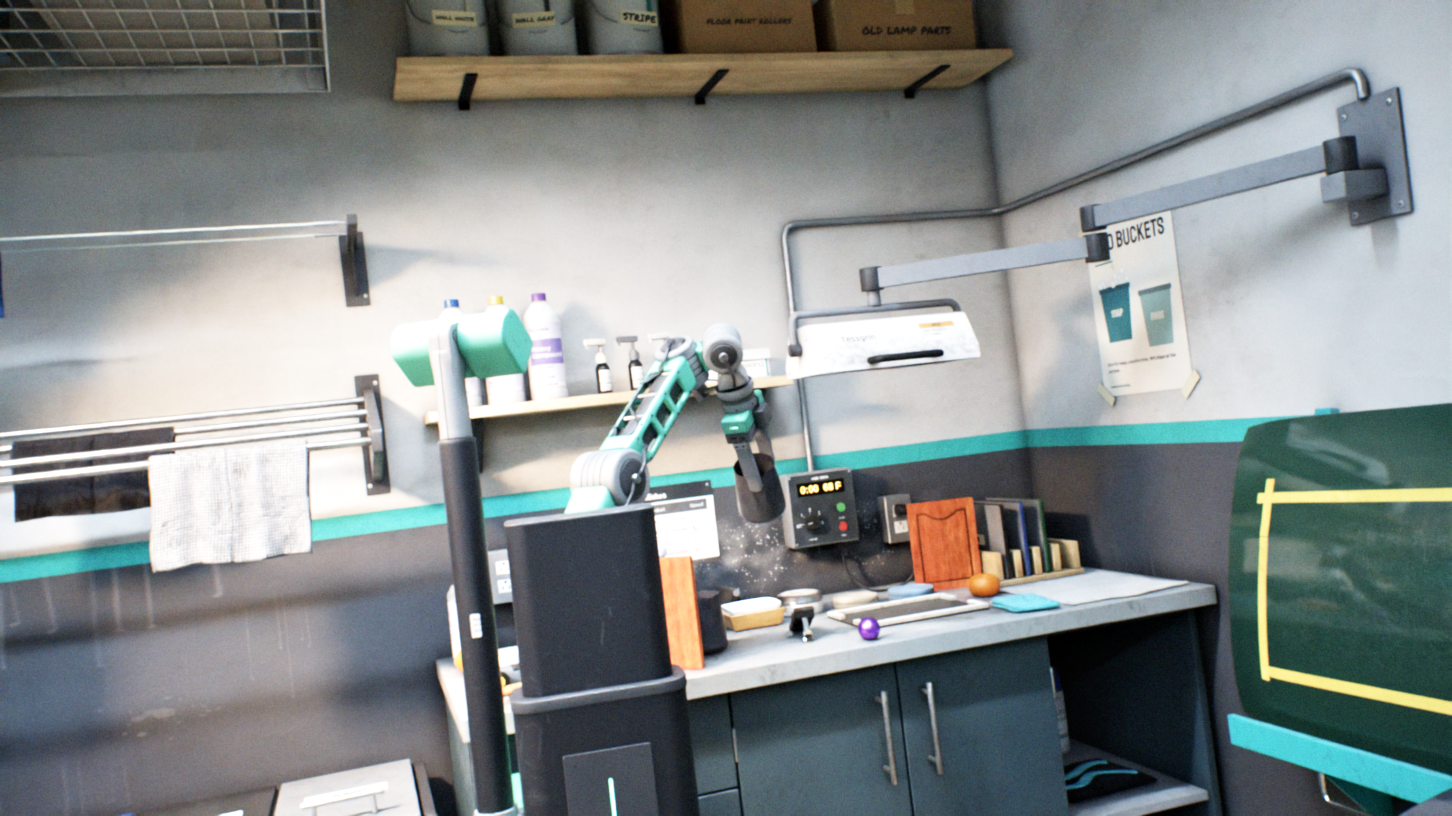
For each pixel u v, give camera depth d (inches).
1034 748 91.88
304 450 85.43
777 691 85.83
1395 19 75.57
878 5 107.94
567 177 107.69
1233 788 97.22
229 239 93.22
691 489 109.54
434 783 101.46
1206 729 97.59
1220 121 89.57
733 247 112.18
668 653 62.92
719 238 111.80
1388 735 73.60
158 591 95.82
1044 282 114.82
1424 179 74.74
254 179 99.63
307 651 98.94
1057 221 111.79
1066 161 109.53
